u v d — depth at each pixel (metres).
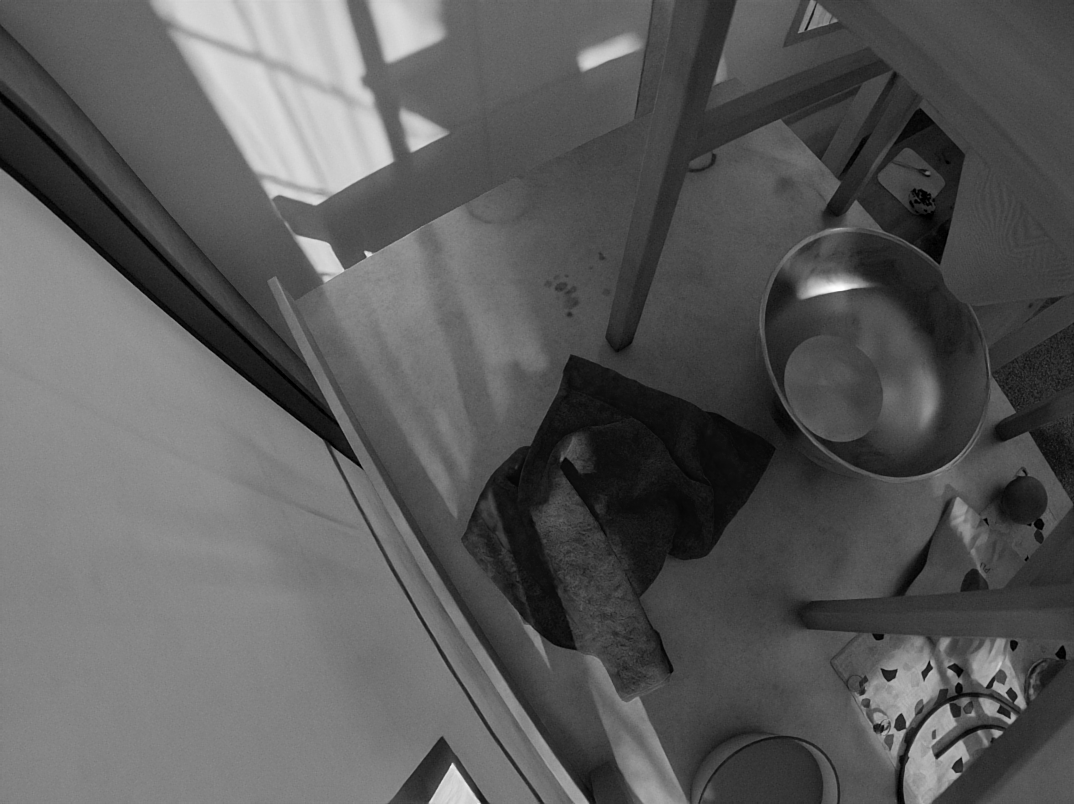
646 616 0.564
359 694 0.580
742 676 0.571
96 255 0.493
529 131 0.949
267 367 0.864
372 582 0.921
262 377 0.877
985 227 0.309
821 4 0.193
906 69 0.179
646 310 0.686
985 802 0.170
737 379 0.662
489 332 0.680
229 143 0.634
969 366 0.558
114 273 0.523
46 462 0.286
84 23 0.410
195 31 0.484
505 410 0.654
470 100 0.814
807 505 0.620
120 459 0.380
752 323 0.681
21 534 0.237
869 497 0.621
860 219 0.724
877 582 0.594
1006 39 0.172
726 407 0.652
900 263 0.593
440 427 0.650
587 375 0.652
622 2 0.782
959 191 0.341
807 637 0.580
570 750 0.554
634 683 0.543
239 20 0.506
